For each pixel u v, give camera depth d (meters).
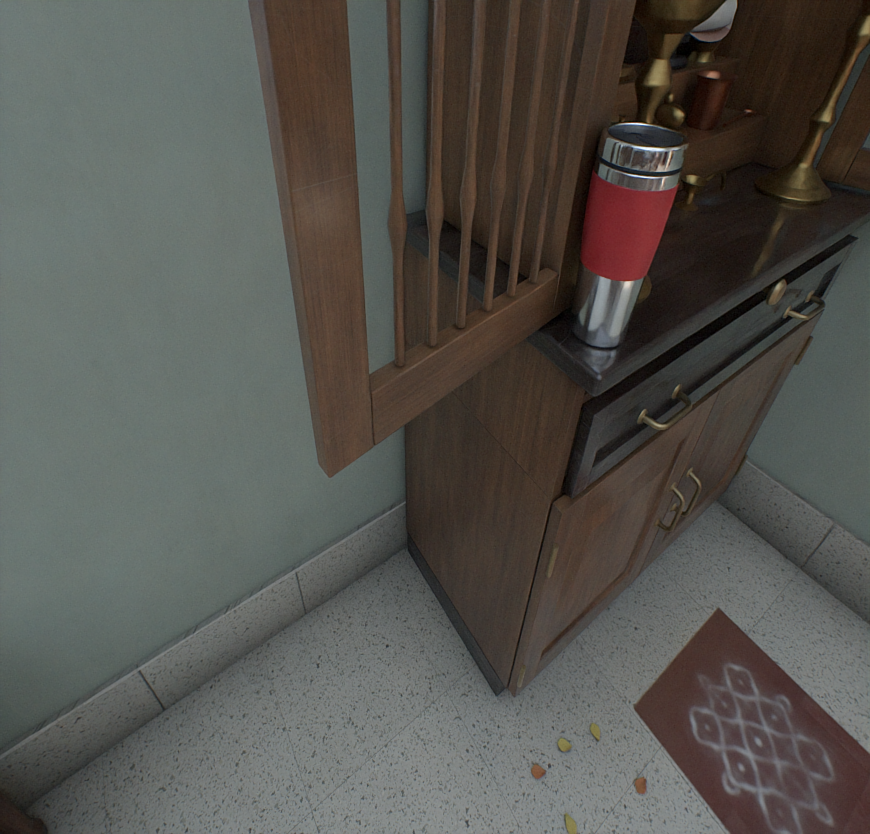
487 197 0.660
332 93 0.258
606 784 0.918
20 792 0.860
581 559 0.795
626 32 0.432
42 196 0.518
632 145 0.418
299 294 0.303
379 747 0.952
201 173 0.595
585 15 0.462
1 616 0.703
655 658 1.082
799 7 0.878
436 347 0.427
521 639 0.846
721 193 0.873
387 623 1.127
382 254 0.814
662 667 1.069
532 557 0.734
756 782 0.929
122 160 0.543
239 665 1.055
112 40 0.496
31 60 0.470
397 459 1.094
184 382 0.705
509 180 0.614
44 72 0.478
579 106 0.445
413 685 1.033
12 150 0.489
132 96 0.524
